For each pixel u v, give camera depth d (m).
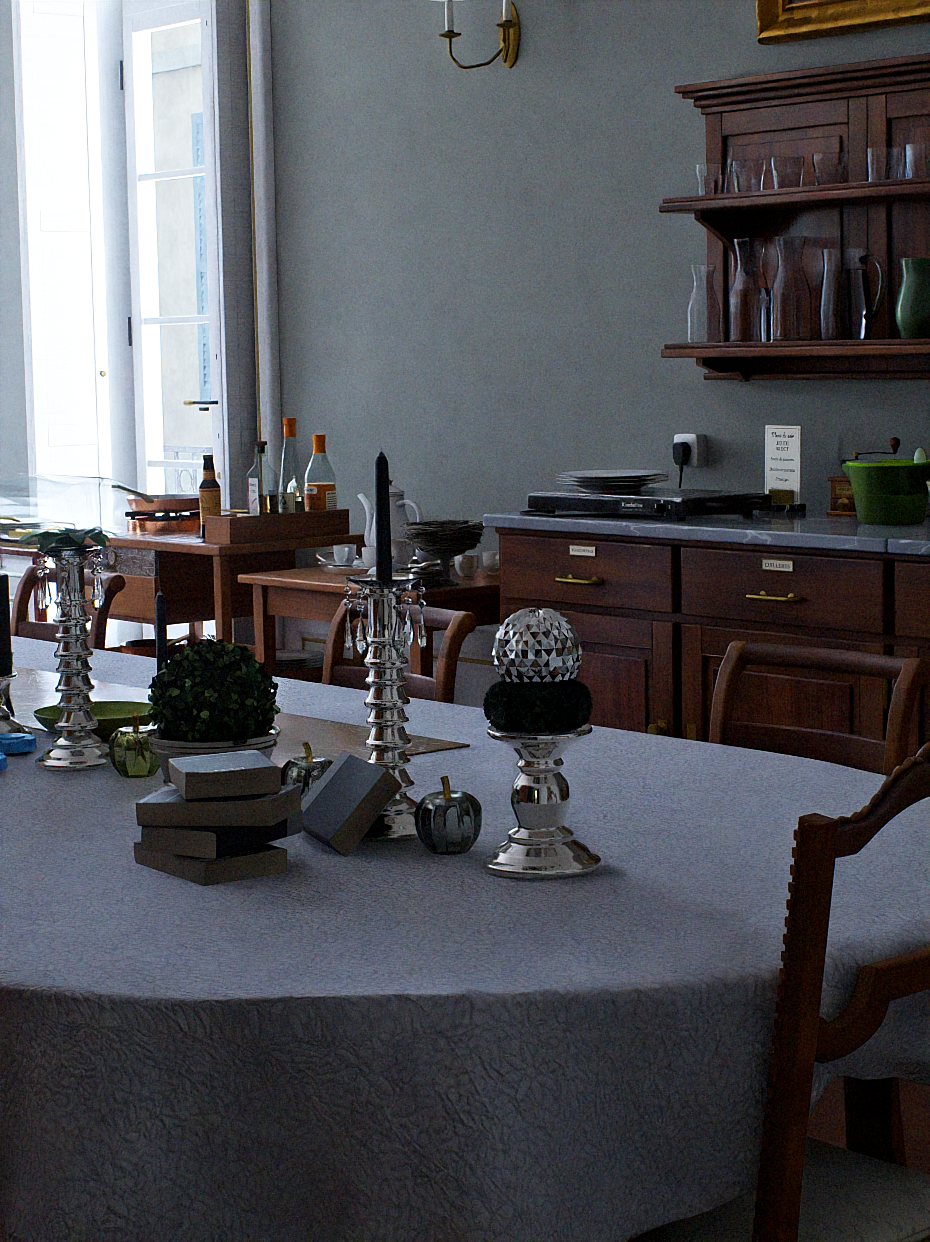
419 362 6.704
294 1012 2.237
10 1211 2.328
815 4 5.475
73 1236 2.245
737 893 2.643
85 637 3.533
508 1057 2.212
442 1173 2.194
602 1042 2.252
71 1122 2.264
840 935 2.429
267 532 6.560
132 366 8.421
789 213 5.604
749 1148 2.339
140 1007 2.259
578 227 6.170
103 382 8.276
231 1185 2.294
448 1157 2.192
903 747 3.419
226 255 7.214
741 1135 2.331
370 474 6.916
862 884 2.673
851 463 5.072
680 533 5.182
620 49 5.998
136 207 8.240
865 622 4.819
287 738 3.751
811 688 4.947
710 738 3.663
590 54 6.080
